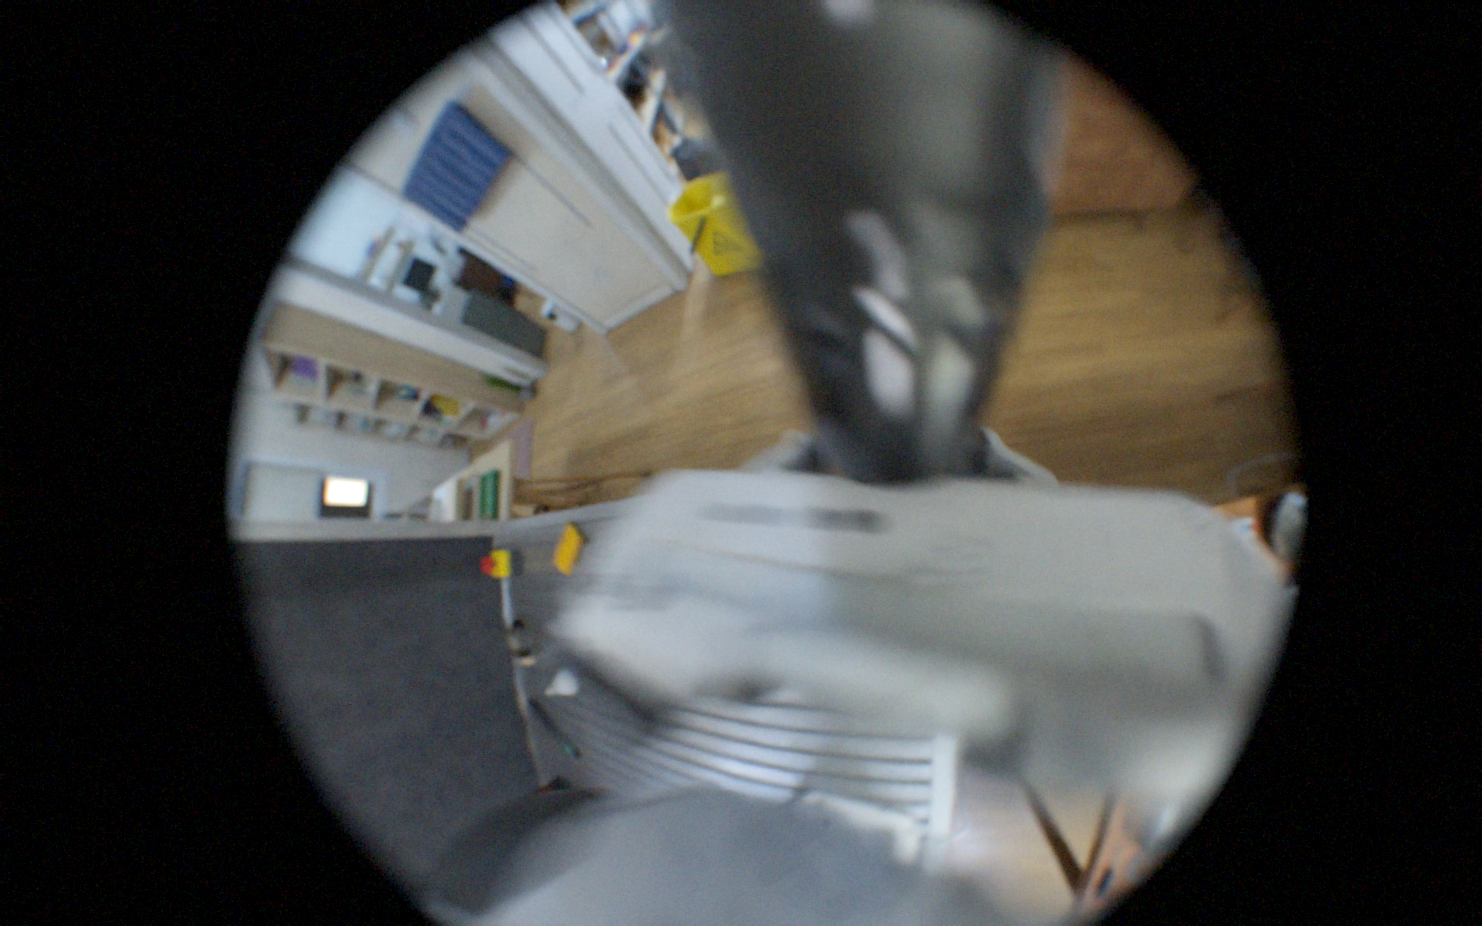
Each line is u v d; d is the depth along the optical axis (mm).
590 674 66
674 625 58
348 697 245
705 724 370
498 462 759
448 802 331
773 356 1259
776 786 323
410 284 1762
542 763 543
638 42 1048
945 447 54
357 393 1246
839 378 55
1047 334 831
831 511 74
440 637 451
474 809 366
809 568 64
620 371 1654
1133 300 673
